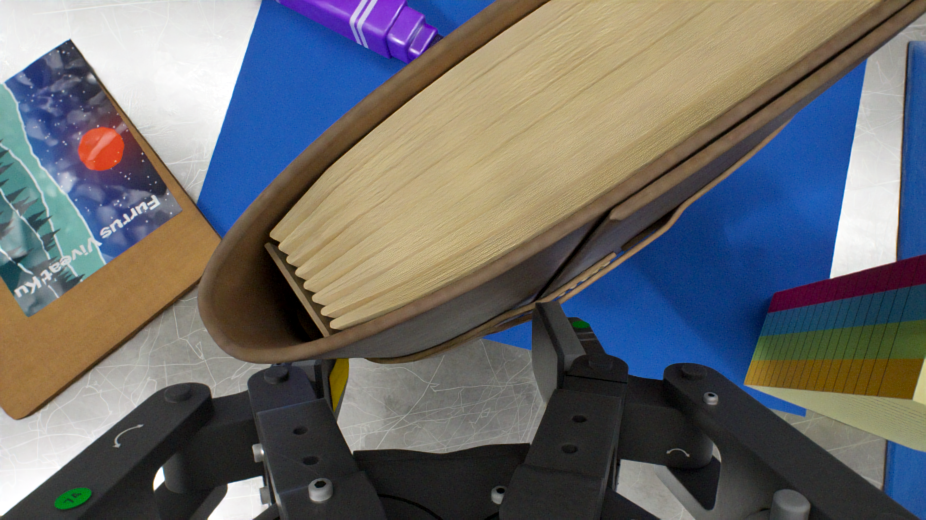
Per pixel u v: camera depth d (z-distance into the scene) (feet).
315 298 0.280
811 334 0.755
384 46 0.943
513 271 0.285
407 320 0.265
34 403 0.918
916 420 0.625
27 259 0.949
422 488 0.316
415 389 0.920
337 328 0.282
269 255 0.310
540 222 0.283
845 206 0.940
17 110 0.985
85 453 0.343
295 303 0.373
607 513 0.296
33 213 0.959
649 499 0.889
